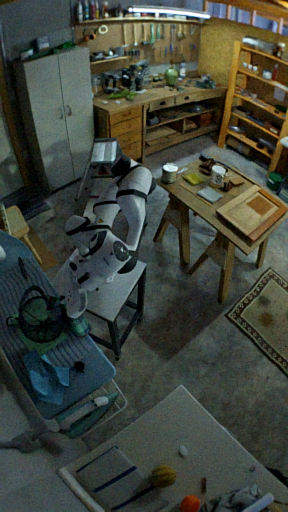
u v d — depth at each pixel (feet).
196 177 6.620
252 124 9.778
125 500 2.300
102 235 2.948
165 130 11.258
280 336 6.579
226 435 2.841
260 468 2.493
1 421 2.182
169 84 9.494
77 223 3.878
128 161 3.501
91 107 8.068
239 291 7.456
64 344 3.591
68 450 3.562
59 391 3.201
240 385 5.911
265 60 7.921
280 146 9.180
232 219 5.634
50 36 6.123
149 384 6.014
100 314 4.449
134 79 8.988
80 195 7.546
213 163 6.835
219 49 9.217
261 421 5.307
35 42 5.999
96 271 2.793
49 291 4.066
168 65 9.939
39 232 8.694
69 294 3.047
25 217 9.075
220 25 8.109
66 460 3.044
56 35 6.214
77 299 2.904
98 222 3.785
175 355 6.431
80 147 9.032
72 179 9.841
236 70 8.438
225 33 8.289
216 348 6.509
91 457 2.699
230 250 5.950
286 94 8.316
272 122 9.536
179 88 9.218
